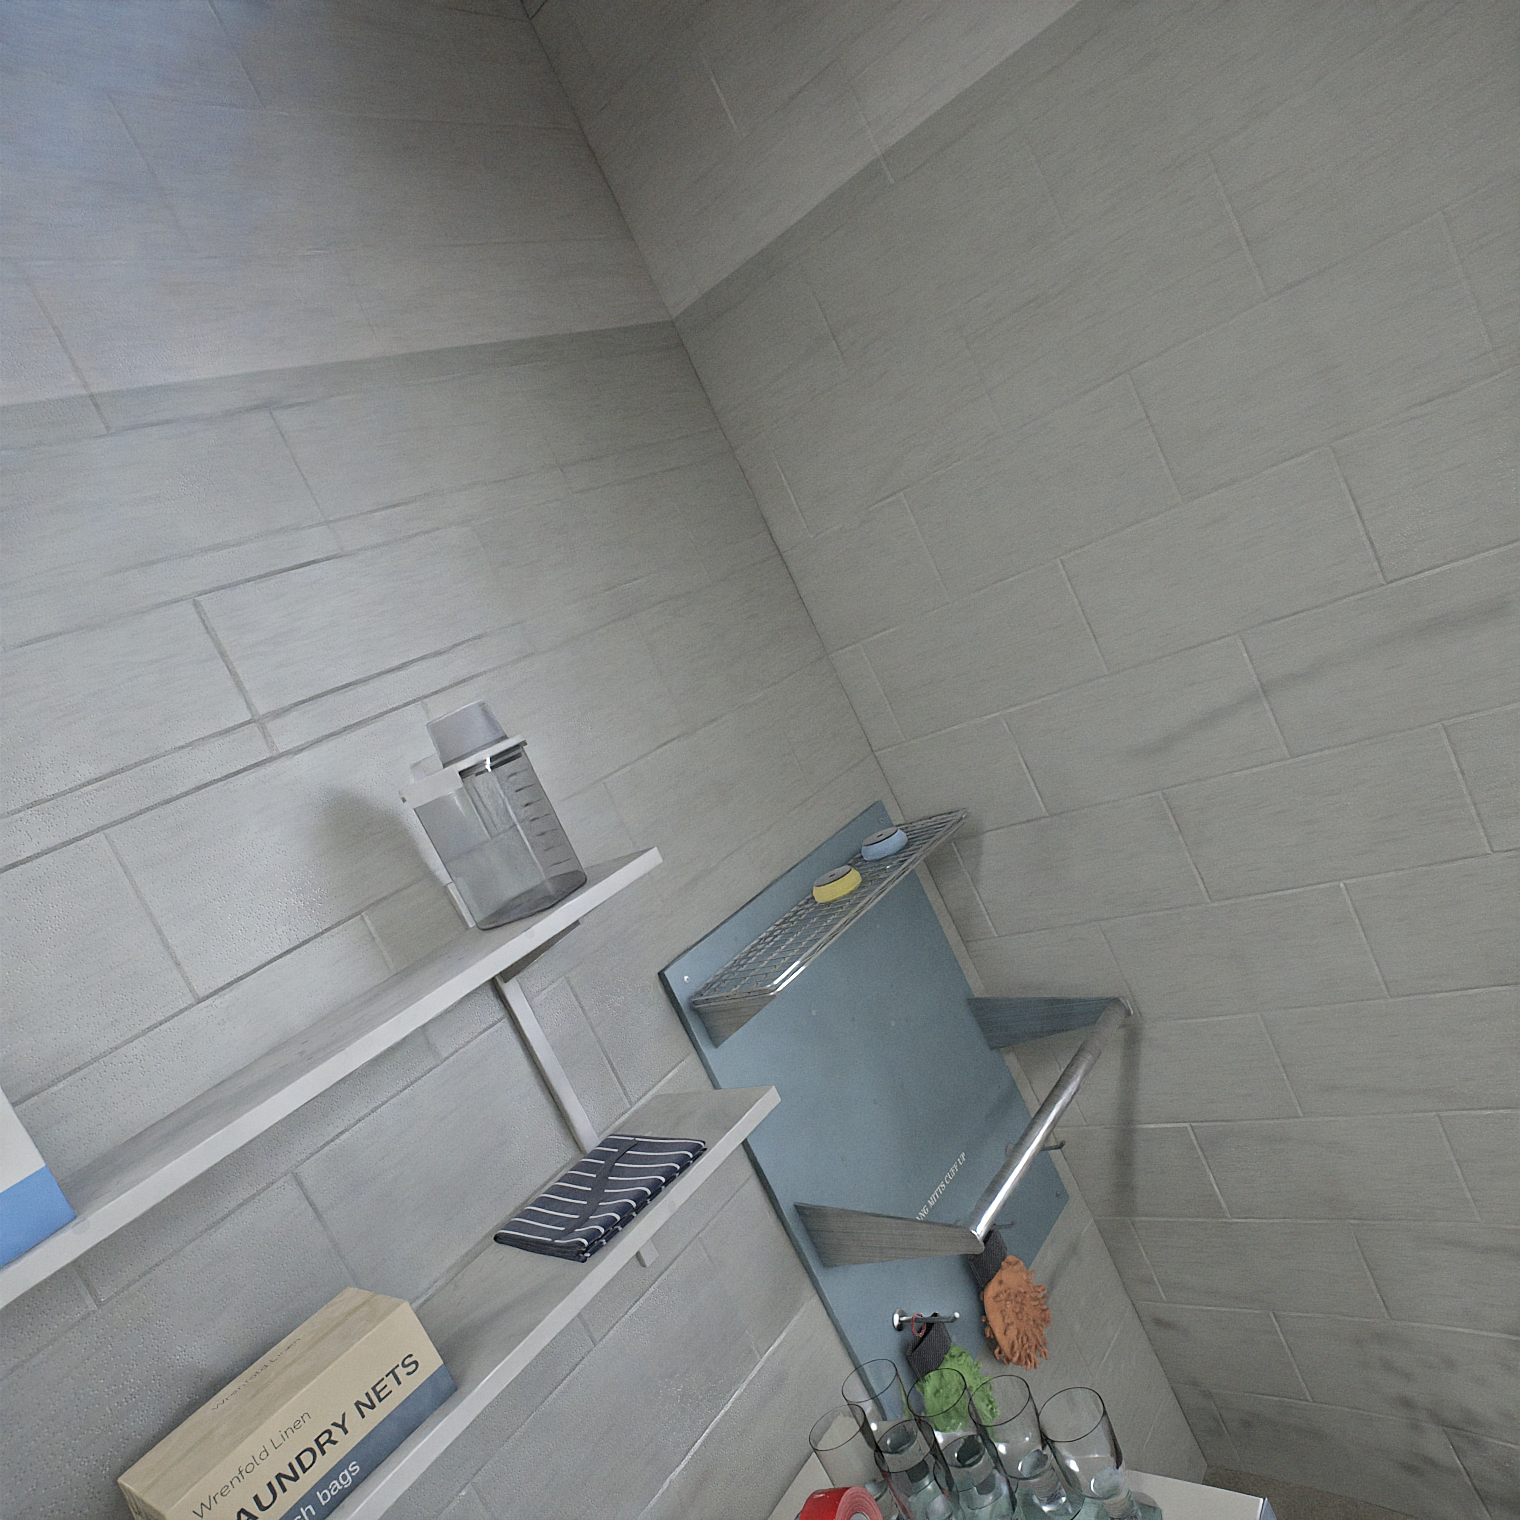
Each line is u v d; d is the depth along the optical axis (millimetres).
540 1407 1306
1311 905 1706
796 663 1985
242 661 1281
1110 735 1792
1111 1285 2182
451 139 1715
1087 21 1436
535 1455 1286
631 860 1303
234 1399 976
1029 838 1951
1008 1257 1886
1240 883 1759
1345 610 1524
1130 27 1411
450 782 1216
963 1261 1866
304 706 1321
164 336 1310
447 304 1629
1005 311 1638
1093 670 1767
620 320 1885
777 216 1790
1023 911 2017
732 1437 1481
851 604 1983
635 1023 1540
